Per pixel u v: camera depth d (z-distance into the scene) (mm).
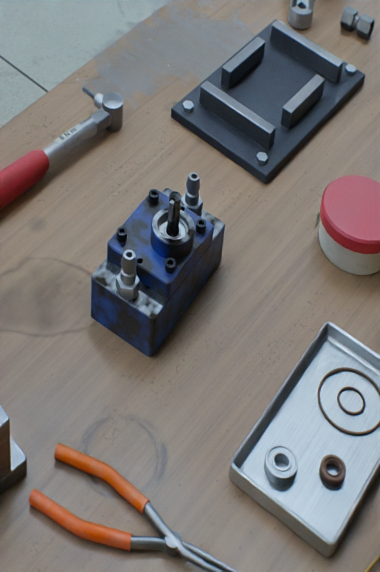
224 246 976
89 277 934
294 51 1165
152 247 887
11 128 1056
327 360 893
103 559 755
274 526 787
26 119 1067
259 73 1141
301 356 898
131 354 881
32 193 997
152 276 868
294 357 897
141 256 879
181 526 779
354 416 857
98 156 1041
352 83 1147
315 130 1097
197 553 758
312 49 1148
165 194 954
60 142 1013
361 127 1115
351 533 790
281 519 786
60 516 762
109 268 887
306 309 935
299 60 1165
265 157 1041
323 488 808
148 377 867
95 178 1020
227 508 793
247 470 812
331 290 953
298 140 1073
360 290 957
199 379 871
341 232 948
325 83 1142
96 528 758
